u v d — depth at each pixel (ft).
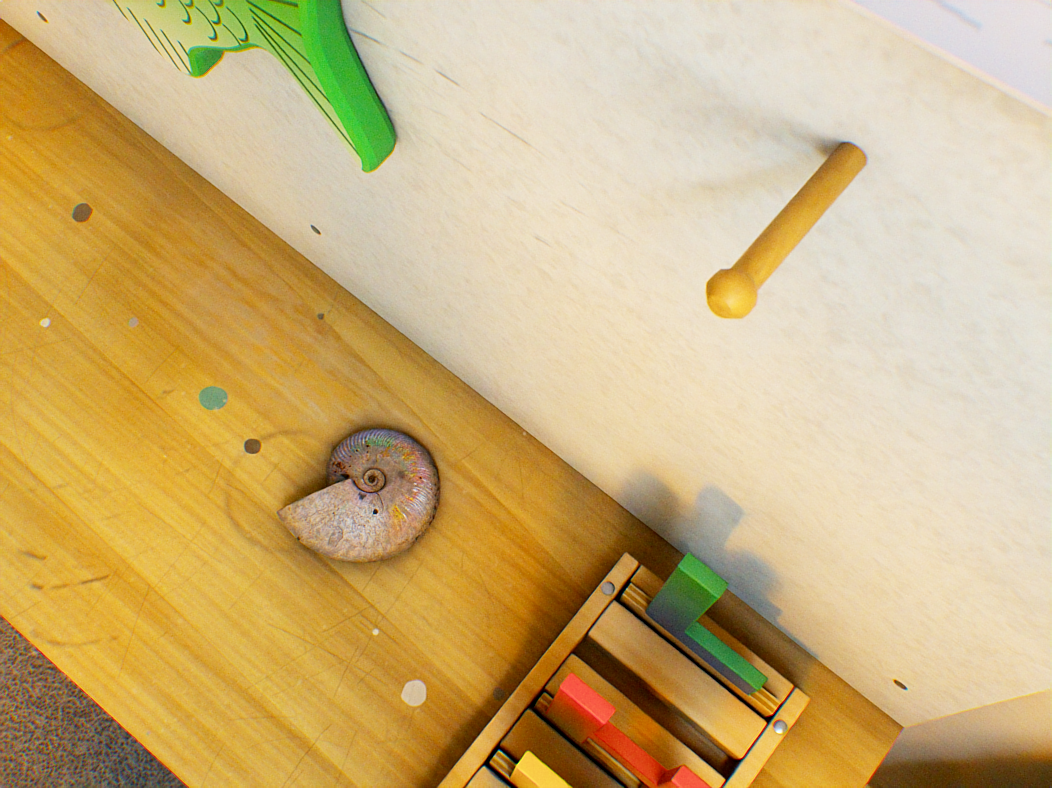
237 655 2.559
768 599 2.490
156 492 2.669
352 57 1.772
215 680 2.542
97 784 3.714
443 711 2.533
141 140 2.950
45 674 3.816
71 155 2.932
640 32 1.295
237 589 2.604
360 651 2.569
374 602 2.603
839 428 1.691
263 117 2.302
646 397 2.087
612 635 2.489
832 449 1.756
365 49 1.778
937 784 3.078
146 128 2.922
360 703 2.534
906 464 1.640
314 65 1.739
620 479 2.538
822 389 1.636
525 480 2.698
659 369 1.956
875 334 1.442
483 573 2.629
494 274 2.122
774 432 1.845
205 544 2.634
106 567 2.613
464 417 2.742
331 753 2.500
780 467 1.932
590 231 1.741
